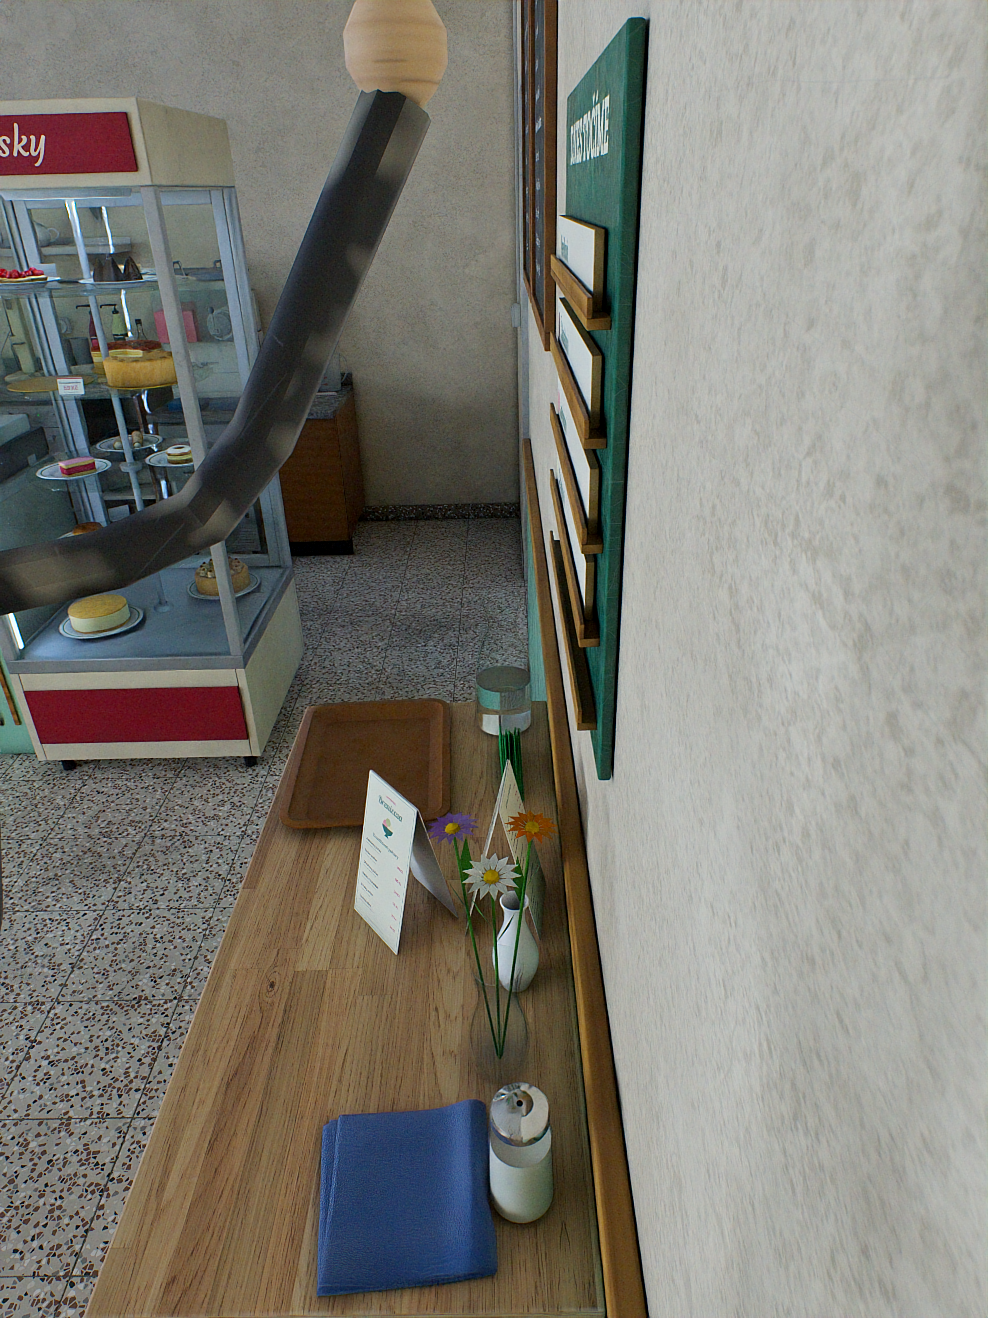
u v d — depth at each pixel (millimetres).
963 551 175
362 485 4934
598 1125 759
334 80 4030
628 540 648
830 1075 256
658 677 532
